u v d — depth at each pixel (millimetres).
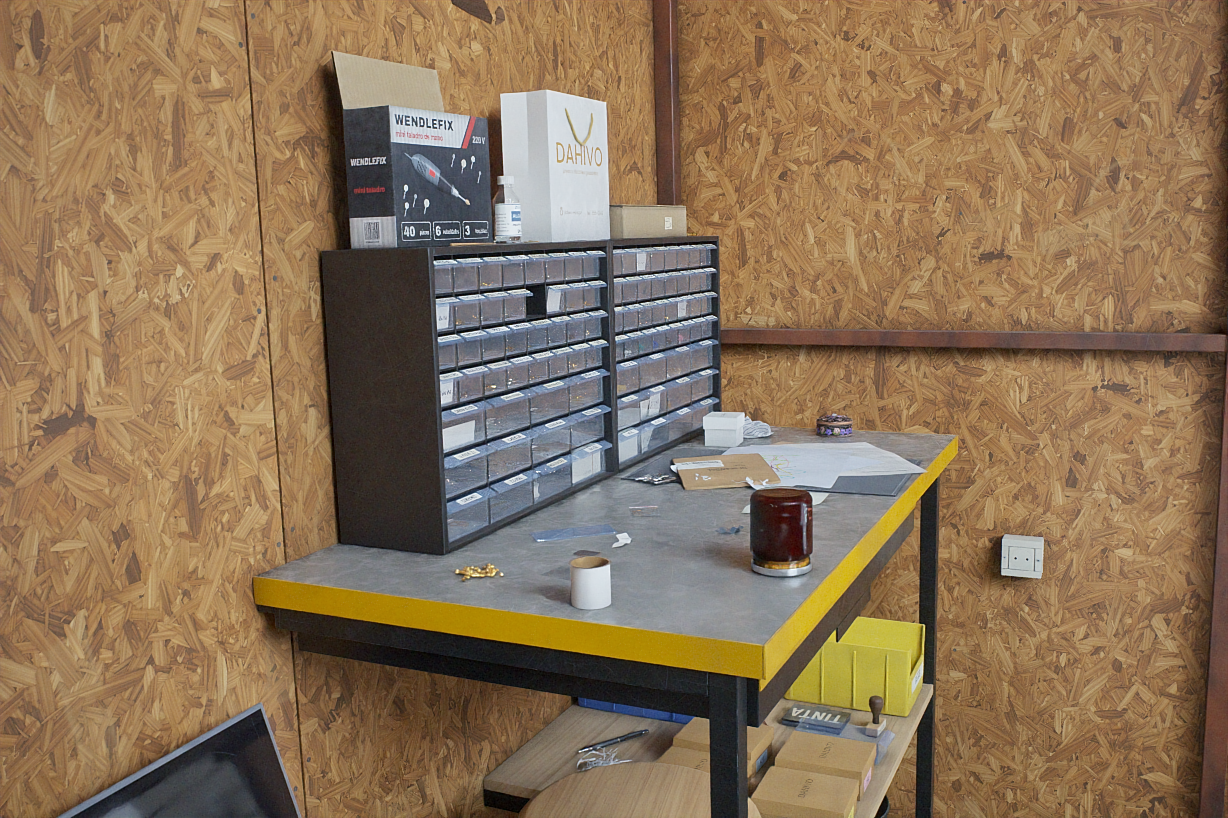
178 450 1224
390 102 1459
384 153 1359
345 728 1503
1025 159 2084
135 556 1176
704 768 1730
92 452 1123
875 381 2268
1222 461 1983
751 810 1443
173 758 1153
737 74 2293
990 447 2191
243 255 1300
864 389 2280
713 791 1115
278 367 1360
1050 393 2128
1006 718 2257
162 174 1188
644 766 1570
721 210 2351
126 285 1152
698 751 1788
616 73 2167
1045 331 2109
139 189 1162
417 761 1657
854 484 1708
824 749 1781
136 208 1159
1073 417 2117
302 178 1384
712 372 2264
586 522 1539
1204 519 2046
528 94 1685
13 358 1039
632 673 1134
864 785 1735
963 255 2158
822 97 2227
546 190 1689
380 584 1288
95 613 1133
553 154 1691
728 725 1096
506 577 1301
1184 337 1983
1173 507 2066
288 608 1314
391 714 1595
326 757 1469
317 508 1435
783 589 1228
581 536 1468
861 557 1410
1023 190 2094
